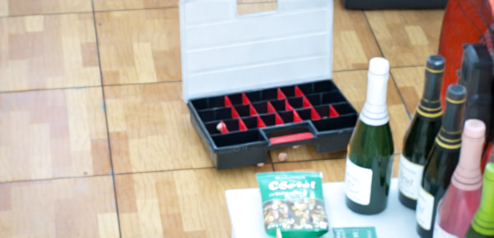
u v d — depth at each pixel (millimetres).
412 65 4268
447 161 2418
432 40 4396
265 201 2515
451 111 2375
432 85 2459
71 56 4265
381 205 2571
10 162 3799
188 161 3823
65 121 3970
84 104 4046
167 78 4173
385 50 4339
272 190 2535
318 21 3995
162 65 4234
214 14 3888
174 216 3618
